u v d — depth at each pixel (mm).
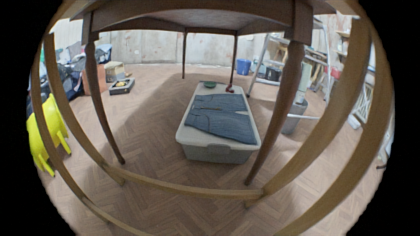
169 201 443
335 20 1265
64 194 202
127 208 356
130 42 2516
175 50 2586
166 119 959
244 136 612
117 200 371
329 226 203
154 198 441
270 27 422
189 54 2672
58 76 137
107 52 1569
